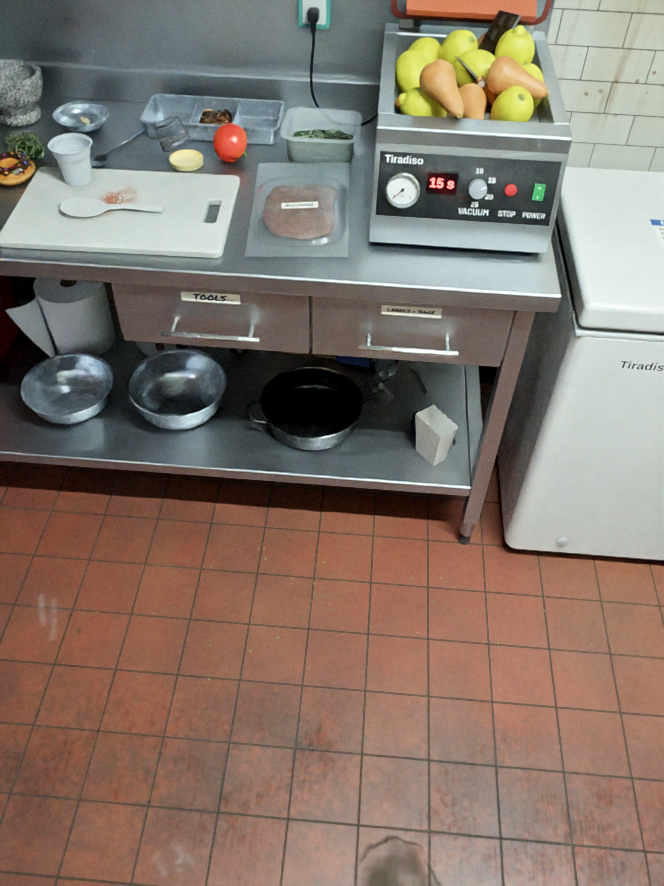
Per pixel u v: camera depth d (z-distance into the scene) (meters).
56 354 2.268
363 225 1.619
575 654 1.947
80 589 2.037
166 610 2.002
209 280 1.512
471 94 1.510
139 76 1.916
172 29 1.846
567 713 1.846
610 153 1.987
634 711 1.853
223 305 1.583
